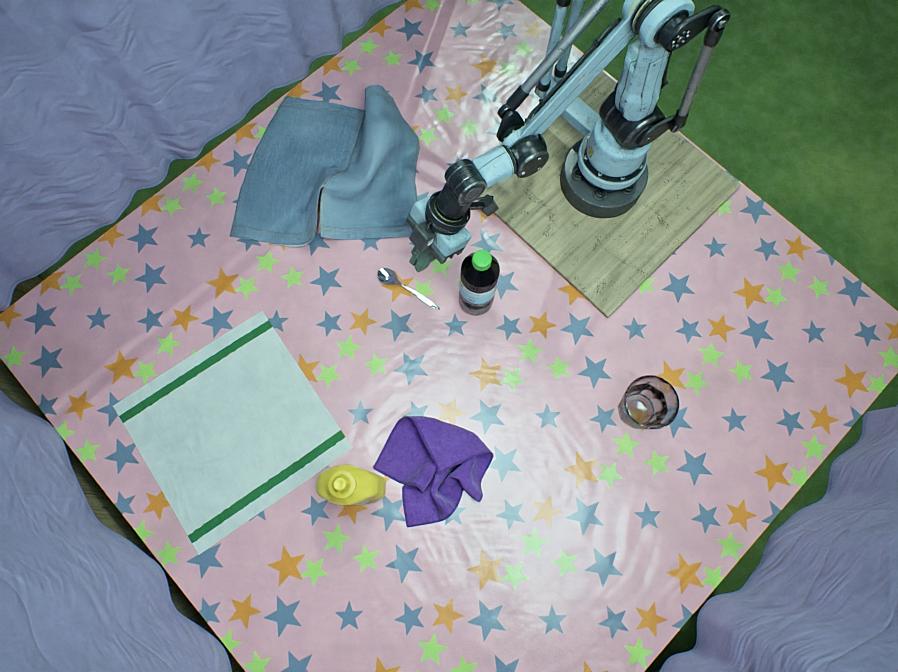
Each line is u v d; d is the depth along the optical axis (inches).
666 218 46.46
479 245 46.31
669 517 40.90
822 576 33.08
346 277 45.58
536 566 40.04
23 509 34.23
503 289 45.34
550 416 42.75
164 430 42.40
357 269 45.75
